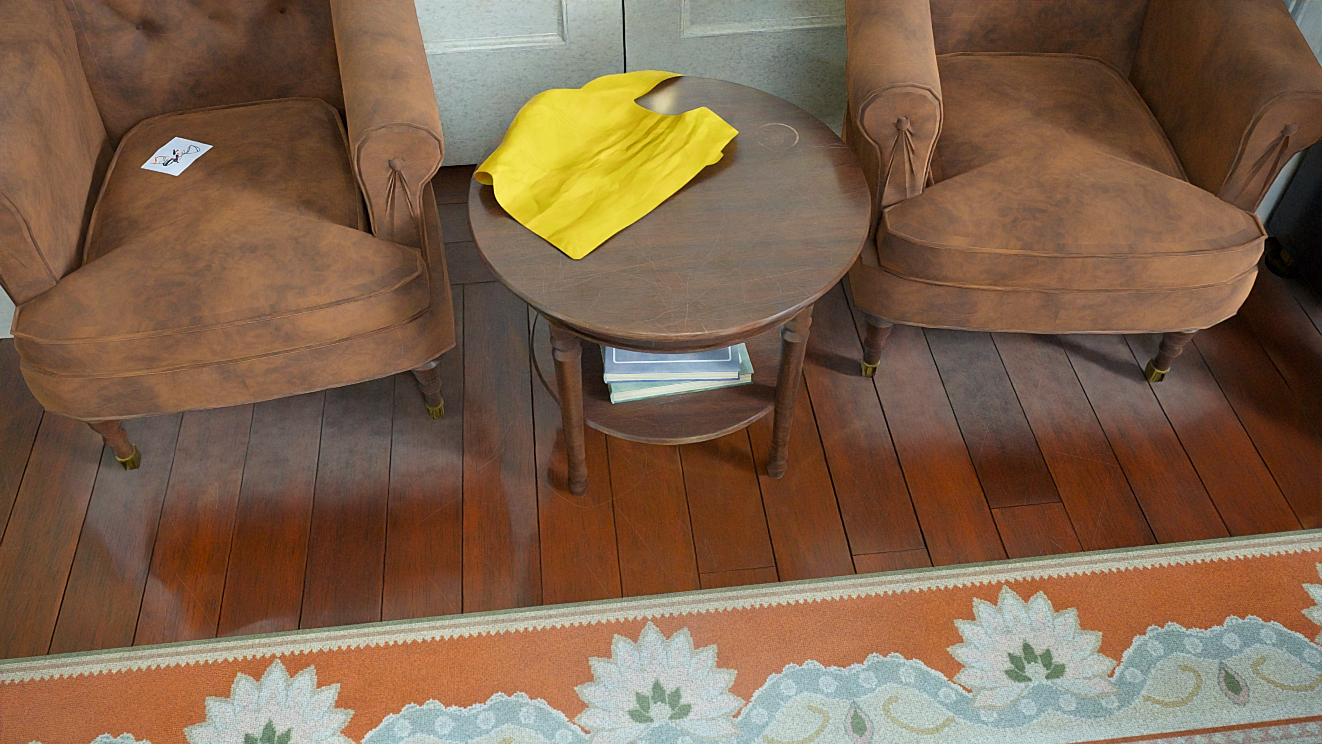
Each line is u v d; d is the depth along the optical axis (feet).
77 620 5.320
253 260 5.050
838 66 7.323
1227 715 4.969
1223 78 5.262
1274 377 6.318
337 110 6.135
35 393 5.182
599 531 5.645
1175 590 5.390
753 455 5.963
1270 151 5.136
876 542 5.597
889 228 5.295
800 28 7.073
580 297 4.575
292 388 5.327
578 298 4.571
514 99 7.231
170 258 5.046
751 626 5.268
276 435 6.061
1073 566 5.480
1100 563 5.491
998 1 6.135
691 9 6.935
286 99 6.013
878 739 4.900
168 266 5.019
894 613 5.312
